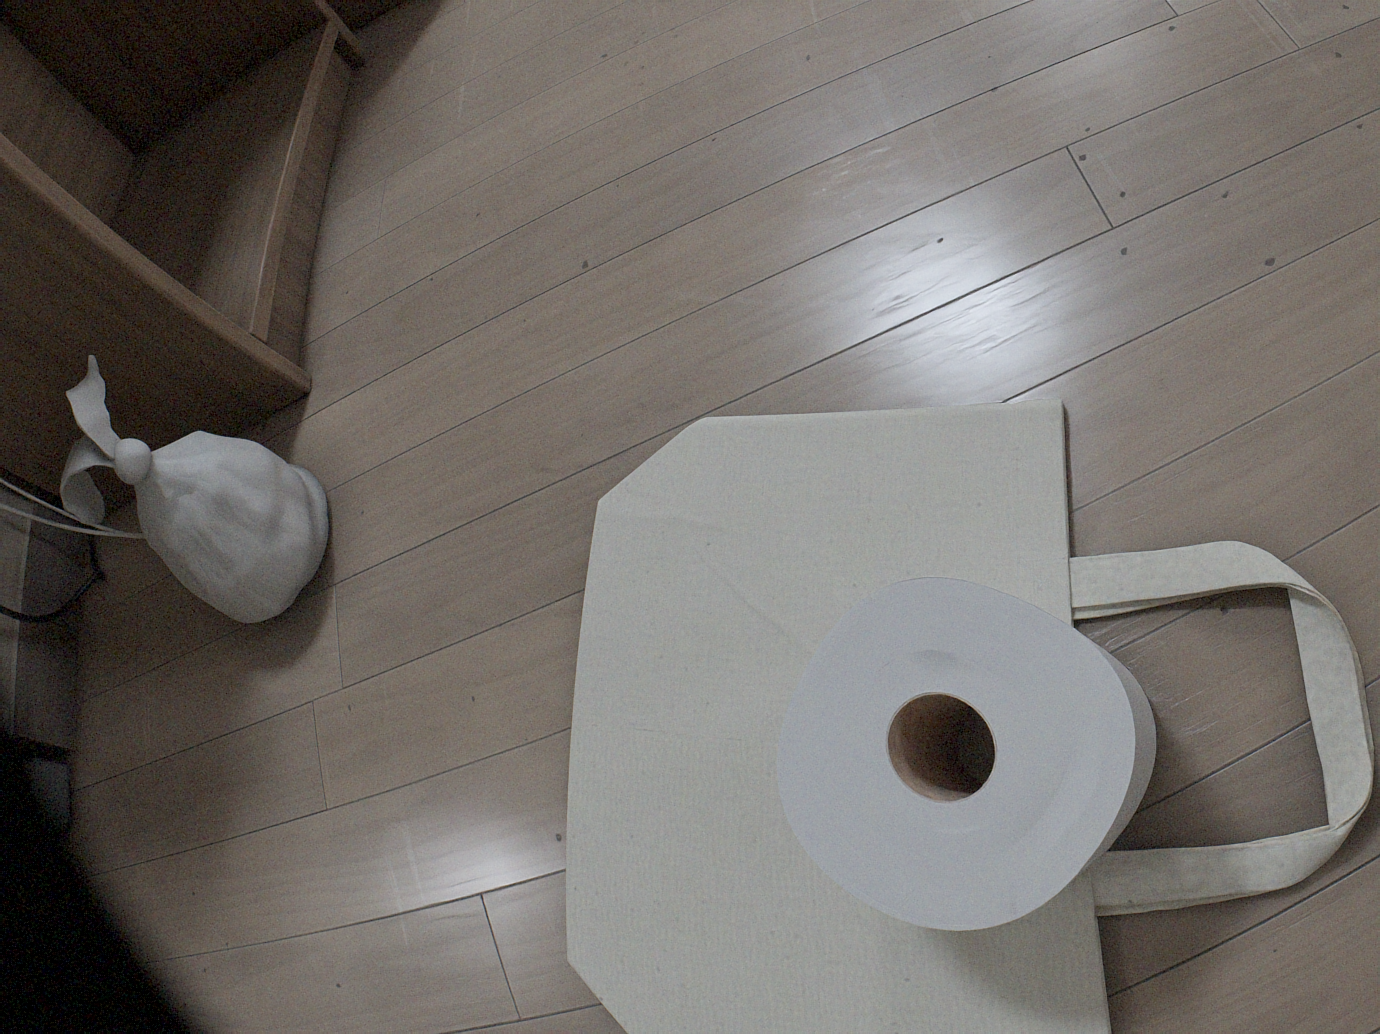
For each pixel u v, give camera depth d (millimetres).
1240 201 541
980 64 616
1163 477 441
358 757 313
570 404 460
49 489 309
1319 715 360
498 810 314
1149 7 646
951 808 261
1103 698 286
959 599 307
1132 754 274
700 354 482
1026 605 307
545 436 447
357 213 552
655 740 343
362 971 235
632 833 313
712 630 379
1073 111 587
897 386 472
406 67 656
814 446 441
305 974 221
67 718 250
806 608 389
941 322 495
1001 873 248
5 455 267
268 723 310
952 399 467
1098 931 309
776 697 362
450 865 289
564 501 423
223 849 250
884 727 278
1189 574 402
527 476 431
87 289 280
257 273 434
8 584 247
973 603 307
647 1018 256
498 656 365
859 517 419
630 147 581
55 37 390
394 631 363
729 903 299
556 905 289
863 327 494
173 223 464
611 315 498
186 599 343
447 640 366
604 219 543
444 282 512
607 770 330
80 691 273
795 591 394
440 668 355
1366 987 291
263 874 250
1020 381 473
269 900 241
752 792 333
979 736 356
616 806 320
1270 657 386
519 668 363
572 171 569
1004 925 304
